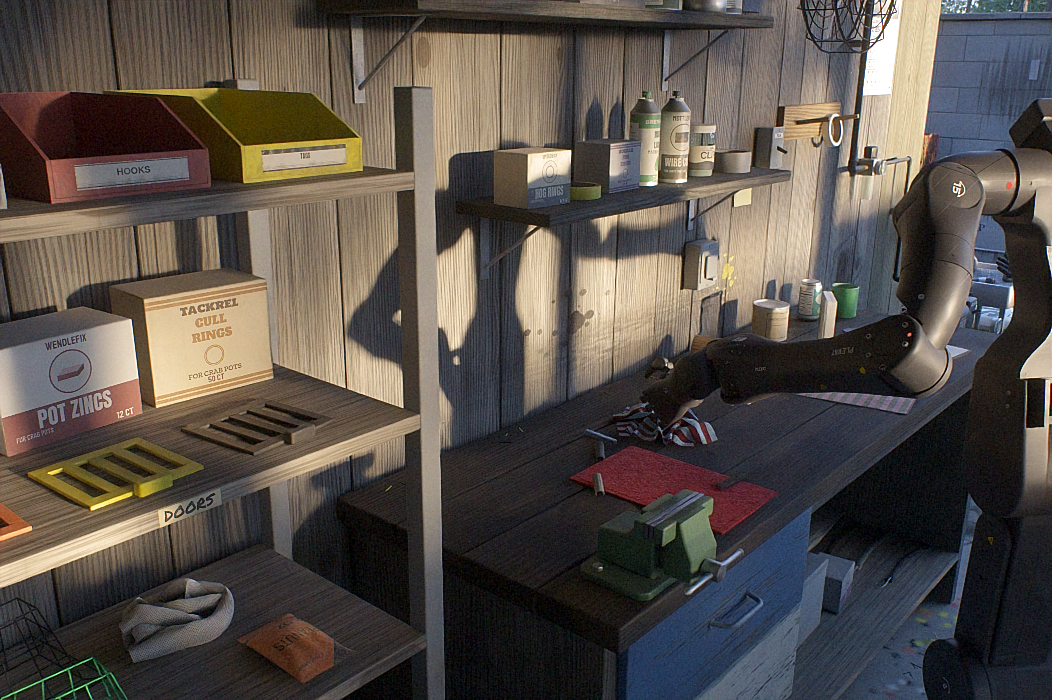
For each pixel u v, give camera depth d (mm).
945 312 1273
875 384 1314
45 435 1163
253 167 1066
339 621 1410
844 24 3020
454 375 1969
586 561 1517
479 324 1996
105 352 1209
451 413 1986
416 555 1358
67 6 1252
